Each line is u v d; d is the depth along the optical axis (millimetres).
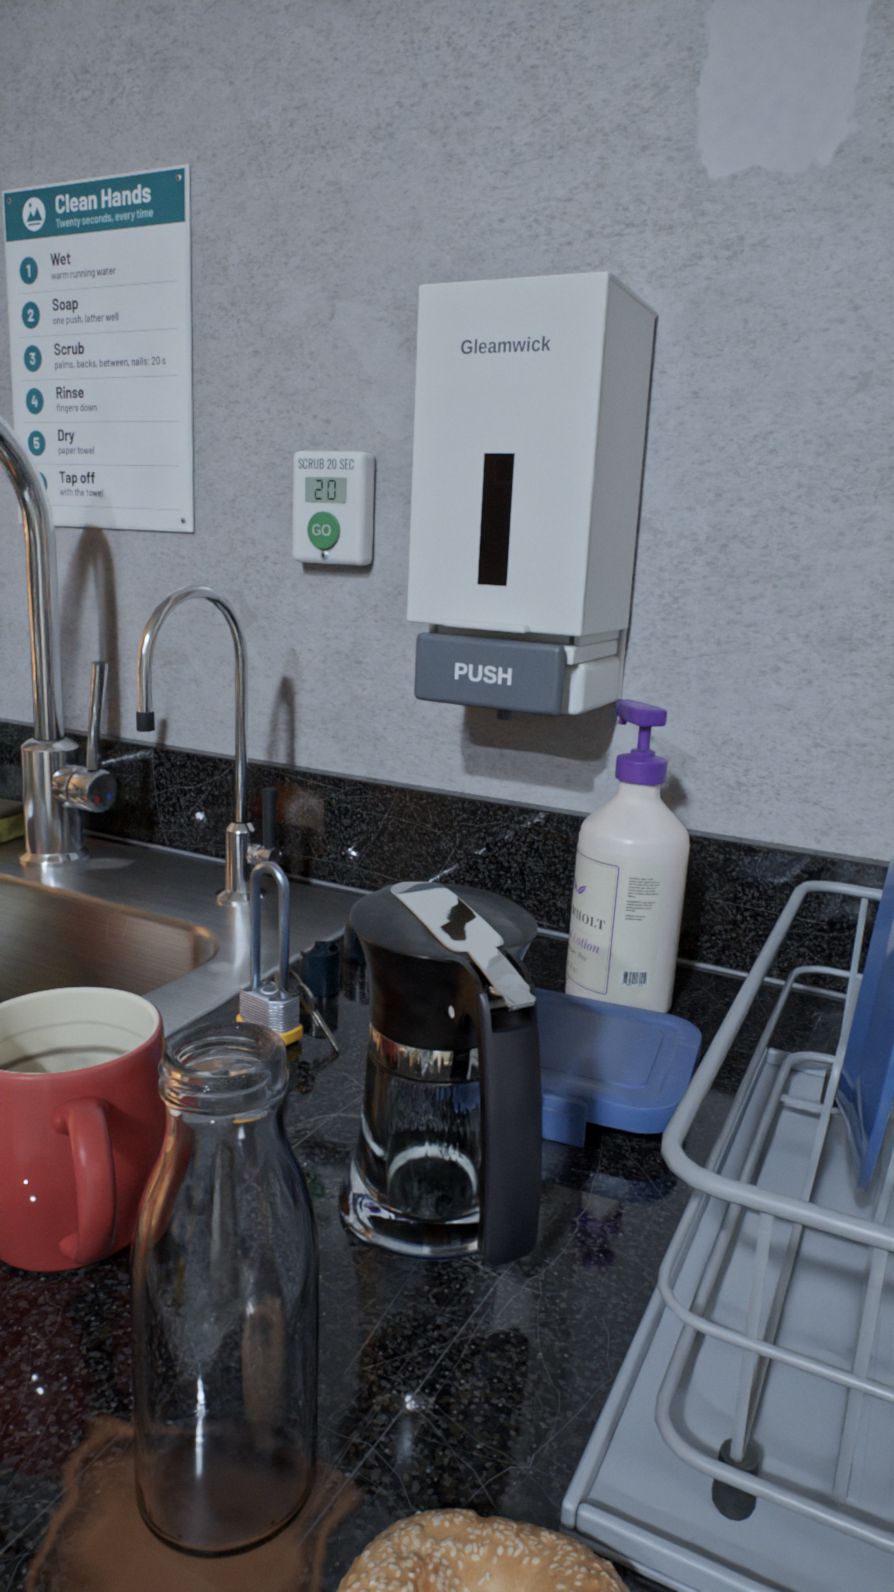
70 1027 471
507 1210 404
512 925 443
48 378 966
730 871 749
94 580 994
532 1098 403
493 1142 398
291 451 869
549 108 723
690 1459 319
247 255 852
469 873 846
